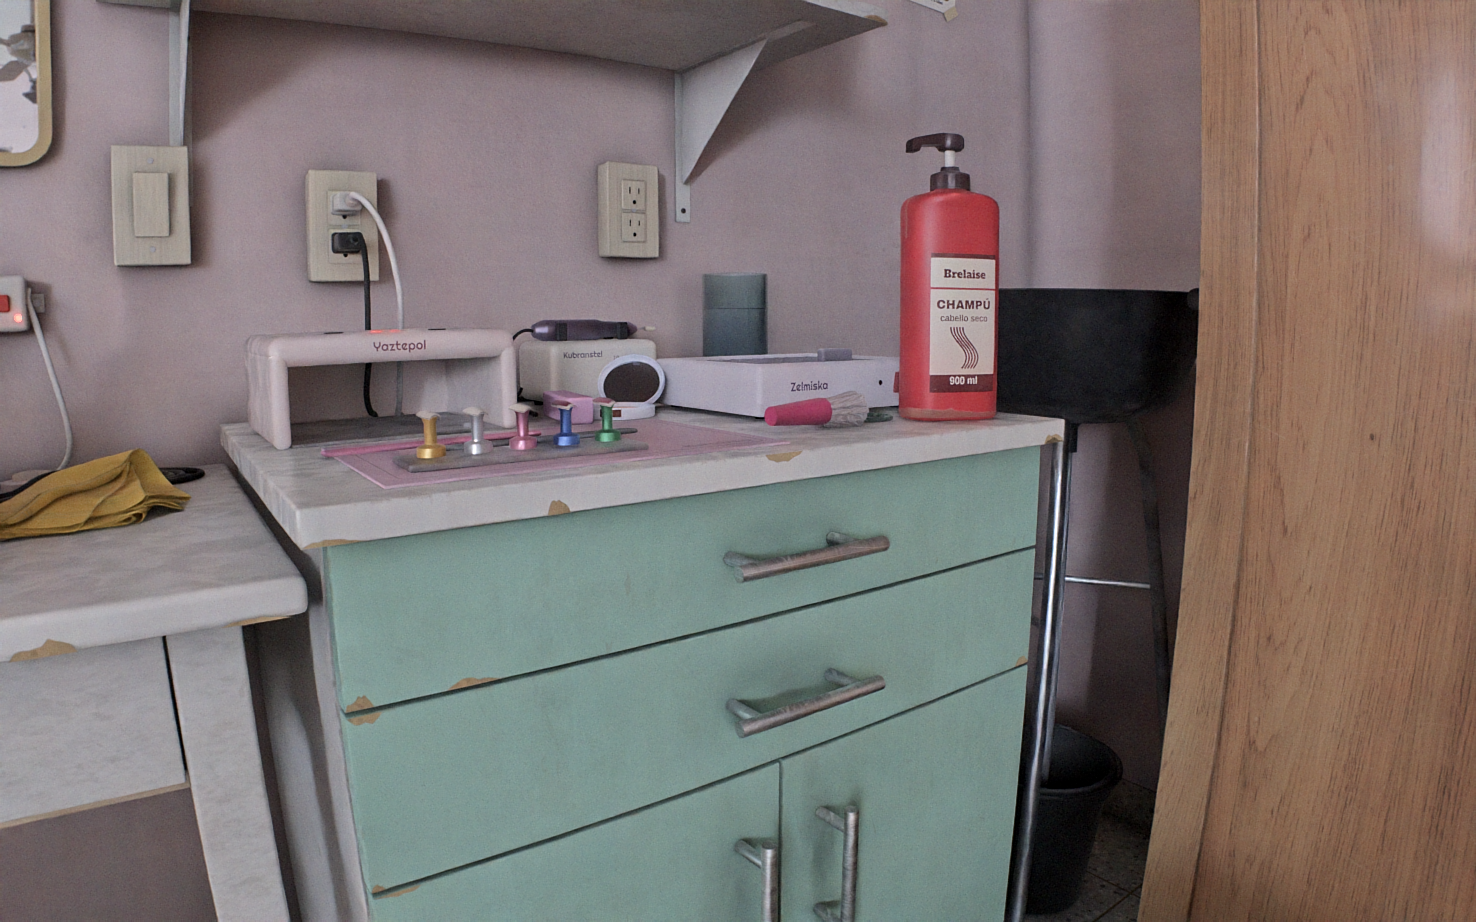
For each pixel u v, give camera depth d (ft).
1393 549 2.183
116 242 2.478
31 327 2.431
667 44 3.300
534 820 1.836
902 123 4.495
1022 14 4.985
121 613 1.329
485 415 2.630
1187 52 4.263
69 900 2.633
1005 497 2.657
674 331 3.838
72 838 2.629
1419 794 2.149
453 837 1.728
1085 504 5.101
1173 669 2.738
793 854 2.310
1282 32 2.264
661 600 1.965
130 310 2.601
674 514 1.959
